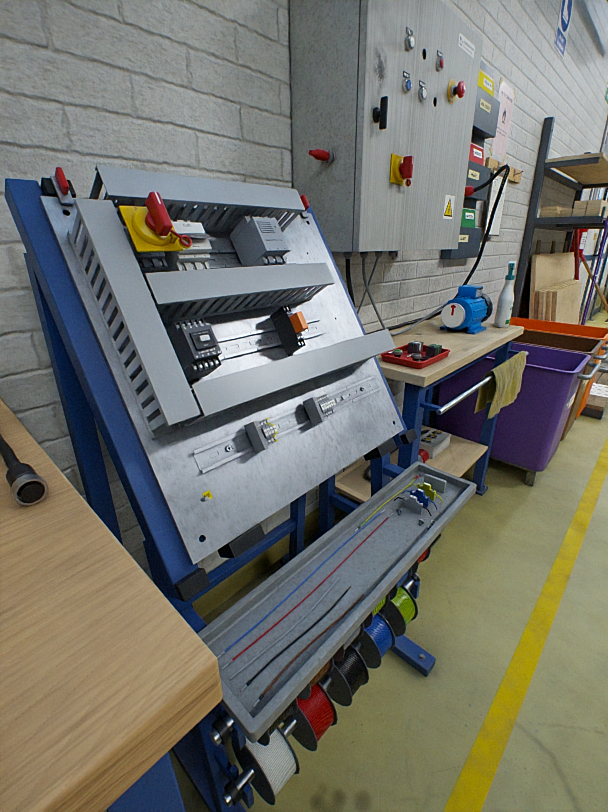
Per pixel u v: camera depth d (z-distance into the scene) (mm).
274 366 590
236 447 599
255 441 600
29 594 257
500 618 1217
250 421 630
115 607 248
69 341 509
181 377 489
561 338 2226
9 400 704
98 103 685
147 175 541
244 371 553
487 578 1364
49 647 223
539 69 2093
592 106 3066
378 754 890
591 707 974
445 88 1058
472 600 1280
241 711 433
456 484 867
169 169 807
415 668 1071
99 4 648
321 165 965
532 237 2585
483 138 1806
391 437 903
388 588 602
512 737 917
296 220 848
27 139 627
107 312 503
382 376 908
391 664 1086
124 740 182
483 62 1630
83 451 677
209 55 804
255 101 909
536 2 1862
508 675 1052
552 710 970
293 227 835
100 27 657
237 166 920
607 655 1099
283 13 901
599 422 2542
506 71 1811
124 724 186
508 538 1549
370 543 706
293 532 1315
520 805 801
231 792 617
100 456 703
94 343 522
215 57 814
